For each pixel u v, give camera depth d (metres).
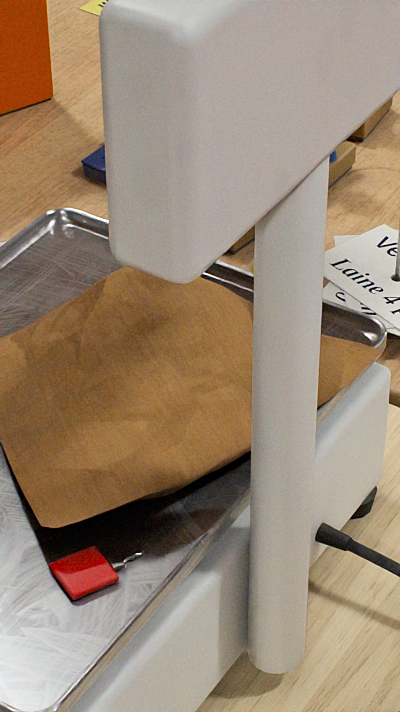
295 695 0.804
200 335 0.776
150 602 0.707
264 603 0.768
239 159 0.553
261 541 0.744
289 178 0.592
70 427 0.764
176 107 0.513
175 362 0.767
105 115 0.532
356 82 0.615
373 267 1.051
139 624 0.704
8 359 0.824
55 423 0.772
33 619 0.710
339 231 1.116
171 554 0.740
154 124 0.520
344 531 0.892
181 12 0.502
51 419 0.775
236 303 0.808
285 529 0.735
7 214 1.134
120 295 0.788
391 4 0.618
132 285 0.785
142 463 0.744
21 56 1.218
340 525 0.873
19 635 0.703
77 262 0.917
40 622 0.709
